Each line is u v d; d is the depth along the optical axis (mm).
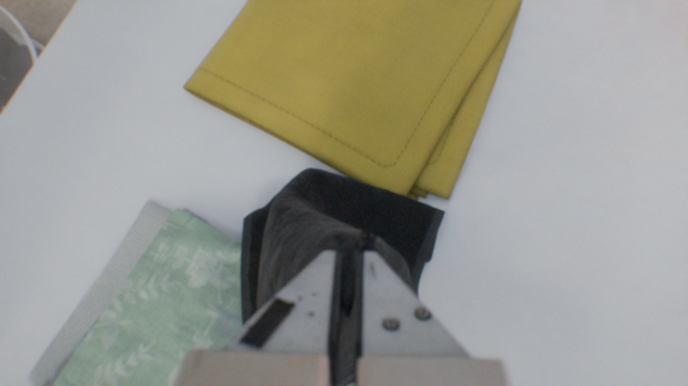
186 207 283
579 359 258
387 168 283
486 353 259
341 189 271
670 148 294
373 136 289
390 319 111
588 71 309
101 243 277
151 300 255
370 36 310
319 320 112
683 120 299
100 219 281
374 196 272
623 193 285
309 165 291
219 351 99
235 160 292
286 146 294
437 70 303
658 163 291
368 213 271
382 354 103
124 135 296
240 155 293
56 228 279
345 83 300
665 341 261
